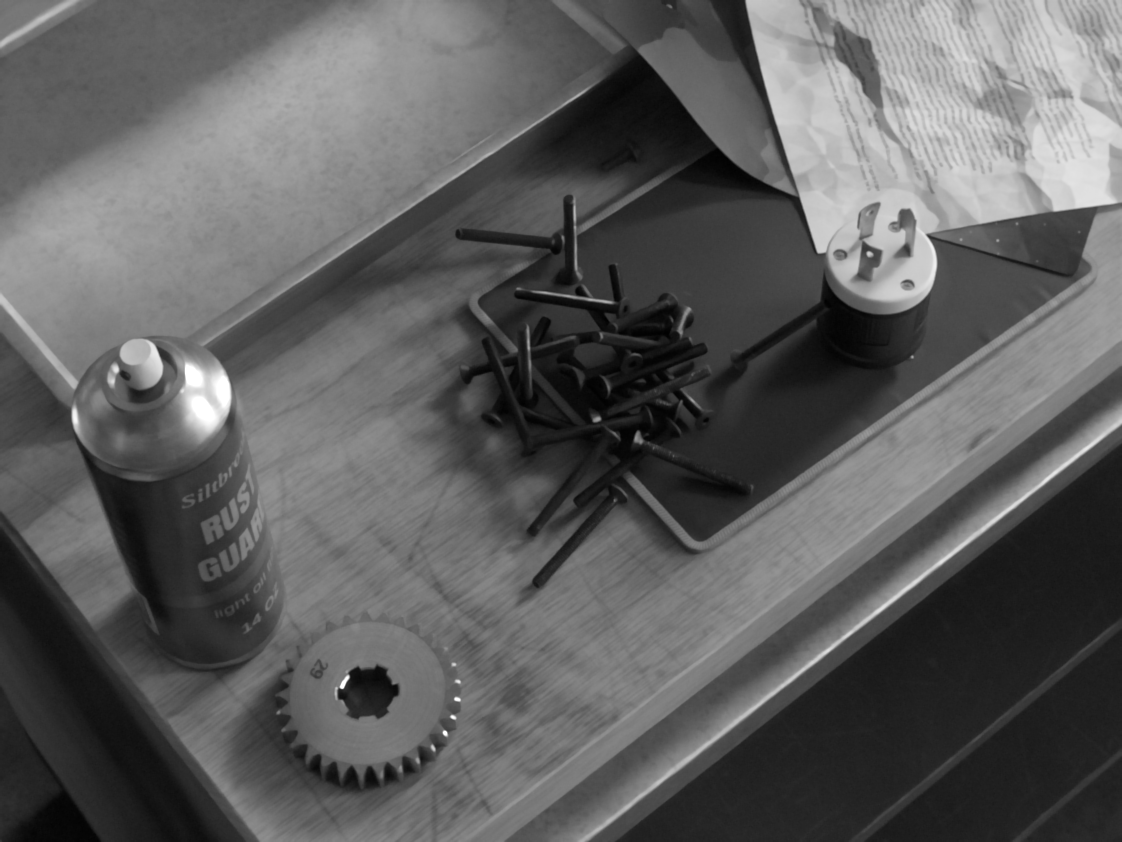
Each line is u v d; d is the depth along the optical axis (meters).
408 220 1.112
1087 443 1.124
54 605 1.178
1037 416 1.082
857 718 1.510
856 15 1.202
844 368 1.079
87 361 1.096
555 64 1.190
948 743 1.498
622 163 1.157
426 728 0.974
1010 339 1.088
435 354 1.096
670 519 1.037
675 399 1.073
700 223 1.130
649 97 1.180
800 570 1.025
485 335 1.101
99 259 1.129
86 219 1.143
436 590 1.025
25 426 1.081
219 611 0.966
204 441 0.874
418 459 1.064
